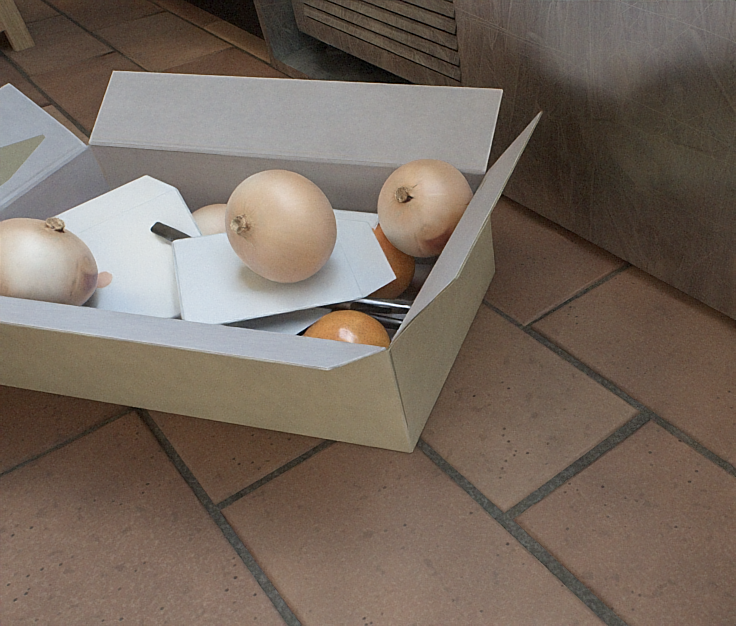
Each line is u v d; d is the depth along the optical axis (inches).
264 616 18.09
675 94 21.50
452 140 25.38
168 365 21.53
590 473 20.74
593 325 25.30
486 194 20.86
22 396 24.48
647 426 21.88
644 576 18.29
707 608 17.56
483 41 26.96
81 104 42.20
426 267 28.18
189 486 21.29
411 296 26.91
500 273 27.88
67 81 44.95
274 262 20.82
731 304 24.04
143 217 25.28
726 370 23.32
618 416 22.21
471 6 26.49
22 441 22.96
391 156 25.69
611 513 19.71
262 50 46.80
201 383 21.75
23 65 47.47
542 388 23.27
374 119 26.19
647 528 19.30
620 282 26.97
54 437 23.00
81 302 22.70
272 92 27.33
